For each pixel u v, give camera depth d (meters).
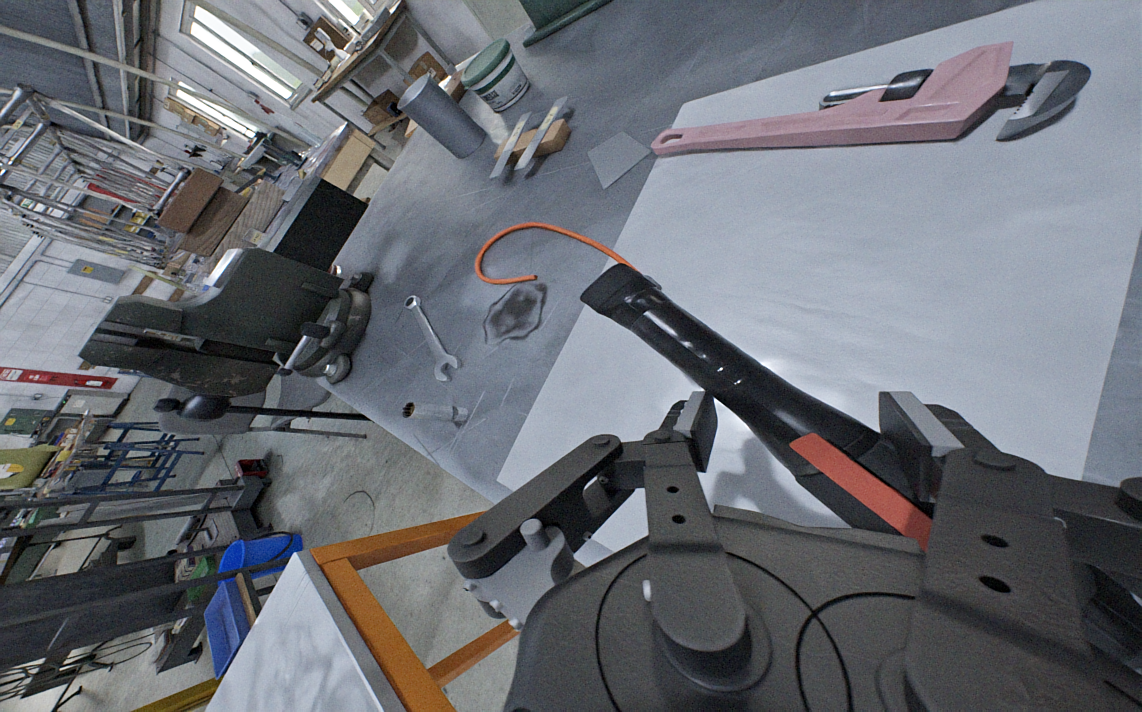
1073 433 0.149
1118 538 0.054
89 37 3.697
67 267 6.817
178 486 3.402
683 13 0.434
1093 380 0.151
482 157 0.591
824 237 0.235
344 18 3.140
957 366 0.176
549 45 0.624
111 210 5.226
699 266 0.278
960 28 0.241
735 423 0.220
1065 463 0.147
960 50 0.235
